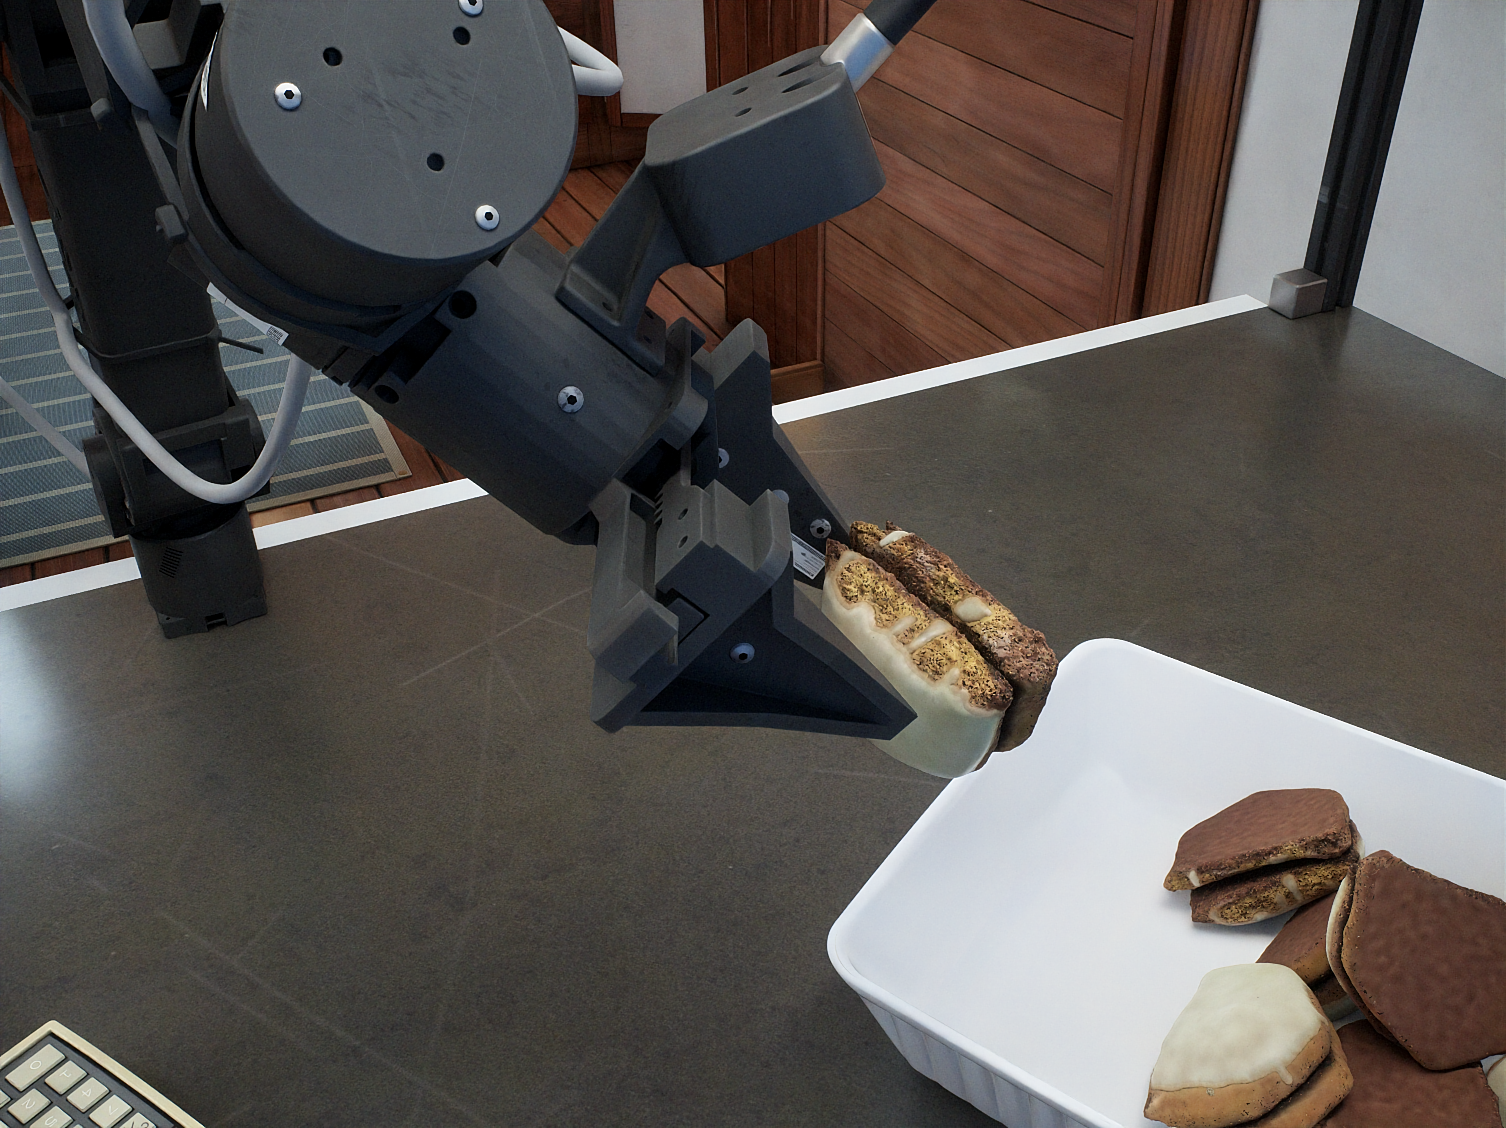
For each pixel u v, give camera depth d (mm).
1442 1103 457
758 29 2424
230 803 650
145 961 574
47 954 579
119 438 677
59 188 558
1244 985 487
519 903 596
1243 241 1497
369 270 251
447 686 718
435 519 852
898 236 2152
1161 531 824
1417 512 835
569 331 320
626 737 683
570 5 3501
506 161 253
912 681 359
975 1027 528
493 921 588
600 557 313
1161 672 615
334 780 662
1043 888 582
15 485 2407
